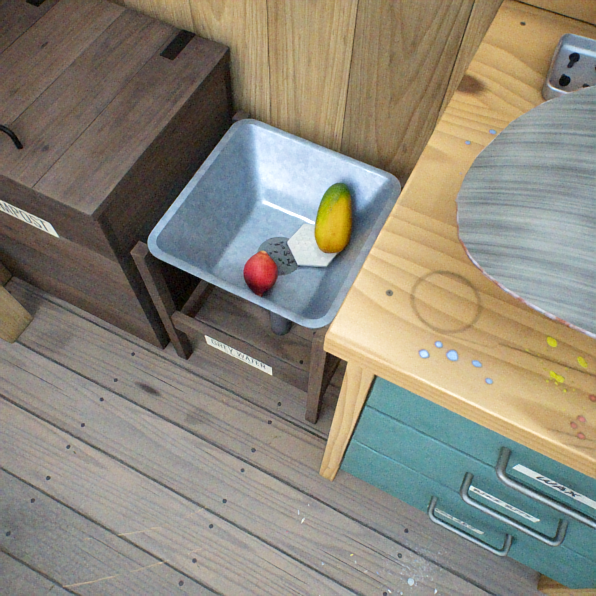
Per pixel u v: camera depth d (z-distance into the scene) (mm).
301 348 1532
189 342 1465
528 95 723
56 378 1479
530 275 452
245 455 1399
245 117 1214
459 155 676
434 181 658
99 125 1026
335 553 1304
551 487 732
